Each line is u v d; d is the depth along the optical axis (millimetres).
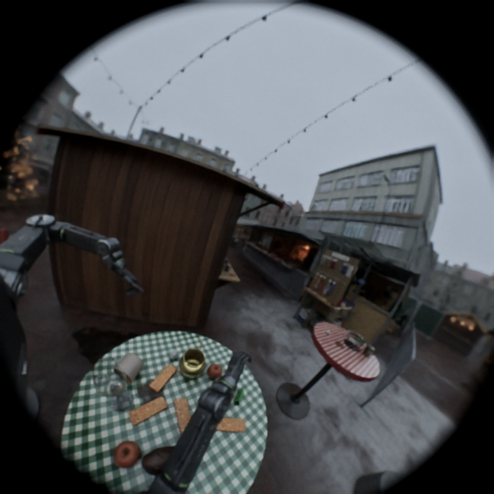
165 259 1418
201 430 182
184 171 1171
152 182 1093
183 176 1188
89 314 1152
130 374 287
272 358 1768
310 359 1905
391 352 2483
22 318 512
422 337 4235
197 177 1240
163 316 1640
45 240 210
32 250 155
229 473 156
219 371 447
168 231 1333
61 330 763
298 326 2860
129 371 290
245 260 7887
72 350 702
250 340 2026
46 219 211
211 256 1610
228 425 282
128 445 128
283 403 1089
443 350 3078
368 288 4239
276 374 1498
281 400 1123
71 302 1056
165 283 1508
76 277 1025
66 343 708
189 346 560
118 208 1042
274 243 10474
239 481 140
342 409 1050
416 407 885
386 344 2882
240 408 357
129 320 1441
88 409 158
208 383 420
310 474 431
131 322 1431
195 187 1272
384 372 1581
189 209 1333
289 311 3475
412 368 1848
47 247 1571
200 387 393
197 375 403
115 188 962
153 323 1606
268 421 887
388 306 3410
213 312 2417
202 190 1311
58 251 853
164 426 225
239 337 2017
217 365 470
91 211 923
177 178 1173
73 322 929
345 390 1339
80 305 1122
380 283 3853
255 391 441
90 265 1074
